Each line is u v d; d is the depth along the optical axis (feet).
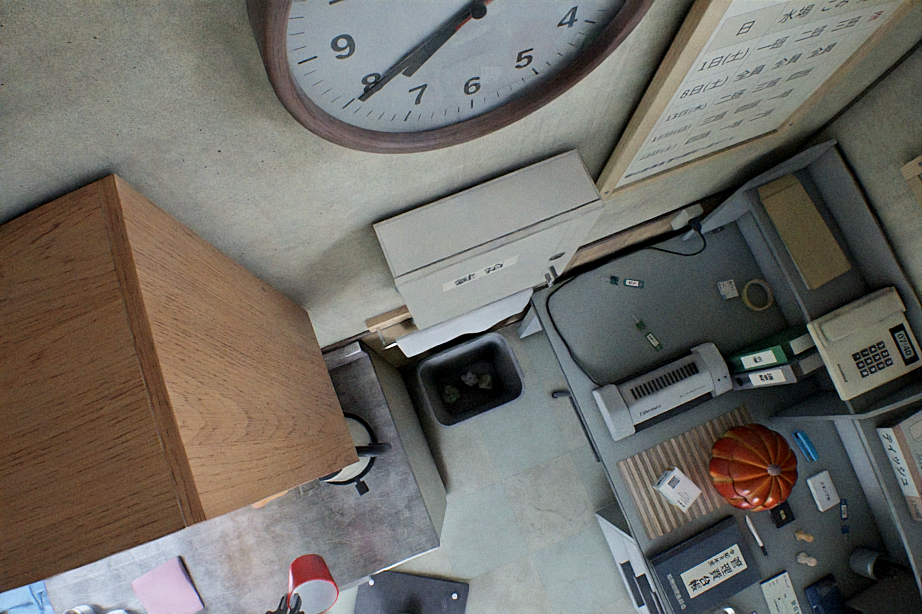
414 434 5.720
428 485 5.128
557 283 4.989
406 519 4.242
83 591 4.088
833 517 4.535
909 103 2.939
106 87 1.069
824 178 3.807
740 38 1.812
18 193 1.233
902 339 3.456
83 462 1.135
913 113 2.940
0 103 0.964
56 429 1.150
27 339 1.193
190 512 1.116
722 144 2.949
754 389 4.780
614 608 6.487
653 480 4.609
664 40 1.795
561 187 2.294
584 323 4.907
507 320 6.663
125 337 1.195
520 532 6.686
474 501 6.764
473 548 6.645
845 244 3.833
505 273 2.728
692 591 4.352
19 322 1.202
